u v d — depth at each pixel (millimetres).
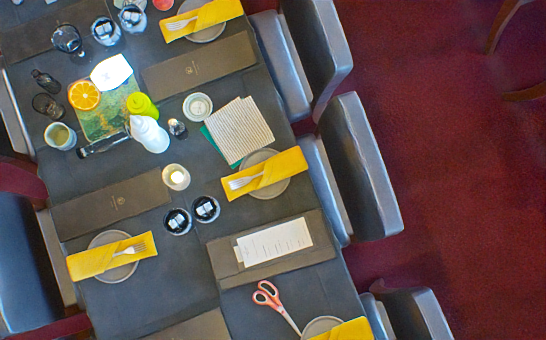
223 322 1903
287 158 1949
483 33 2836
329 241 1910
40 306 1928
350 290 1927
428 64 2816
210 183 1982
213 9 2025
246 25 2063
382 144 2761
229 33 2059
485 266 2675
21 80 2040
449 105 2785
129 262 1920
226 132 1999
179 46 2054
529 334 2629
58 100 2029
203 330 1900
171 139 2005
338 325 1888
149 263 1945
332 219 2233
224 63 2030
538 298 2652
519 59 2816
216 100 2024
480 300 2653
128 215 1956
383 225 1783
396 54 2824
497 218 2706
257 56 2046
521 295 2655
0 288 1776
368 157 1806
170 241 1955
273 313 1918
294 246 1905
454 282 2665
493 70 2809
